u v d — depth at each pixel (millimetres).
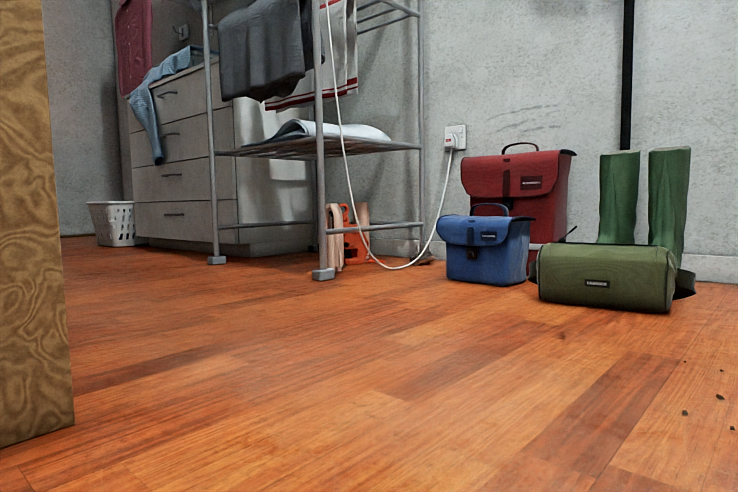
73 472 409
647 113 1303
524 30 1514
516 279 1238
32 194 461
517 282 1244
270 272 1562
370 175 2010
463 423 485
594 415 497
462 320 896
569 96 1438
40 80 461
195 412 524
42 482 395
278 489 380
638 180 1220
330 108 2139
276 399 554
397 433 468
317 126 1346
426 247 1651
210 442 457
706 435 450
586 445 437
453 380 601
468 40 1650
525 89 1528
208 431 479
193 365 677
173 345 774
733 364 635
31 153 458
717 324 831
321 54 1421
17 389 459
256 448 444
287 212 2125
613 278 935
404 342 766
